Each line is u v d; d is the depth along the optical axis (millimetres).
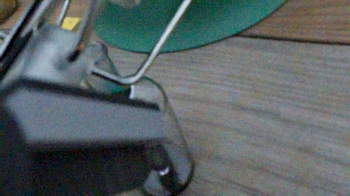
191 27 247
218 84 217
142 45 285
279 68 191
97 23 350
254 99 192
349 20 176
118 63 301
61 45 51
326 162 142
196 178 187
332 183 135
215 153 189
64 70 51
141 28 278
